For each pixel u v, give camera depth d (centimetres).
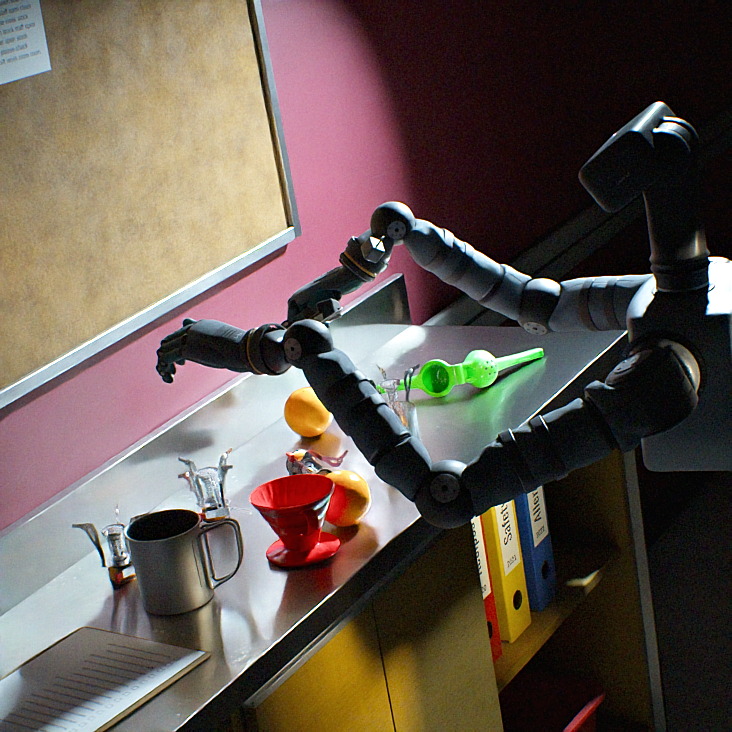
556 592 323.9
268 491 255.7
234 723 231.1
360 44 330.8
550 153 398.5
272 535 262.8
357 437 224.9
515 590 309.9
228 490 281.6
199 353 235.9
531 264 384.6
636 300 235.3
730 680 384.3
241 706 232.3
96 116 266.6
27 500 258.8
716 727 367.6
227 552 259.6
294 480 257.0
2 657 238.8
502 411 294.6
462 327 338.5
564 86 403.7
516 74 383.7
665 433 232.5
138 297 276.4
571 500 339.4
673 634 407.8
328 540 254.7
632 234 437.8
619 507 334.8
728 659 392.9
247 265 299.0
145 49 275.8
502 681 298.8
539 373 308.5
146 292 278.0
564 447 219.6
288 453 271.6
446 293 360.5
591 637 348.2
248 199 300.0
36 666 233.8
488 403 299.0
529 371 310.2
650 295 236.3
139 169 275.6
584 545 341.0
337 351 229.4
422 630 267.1
